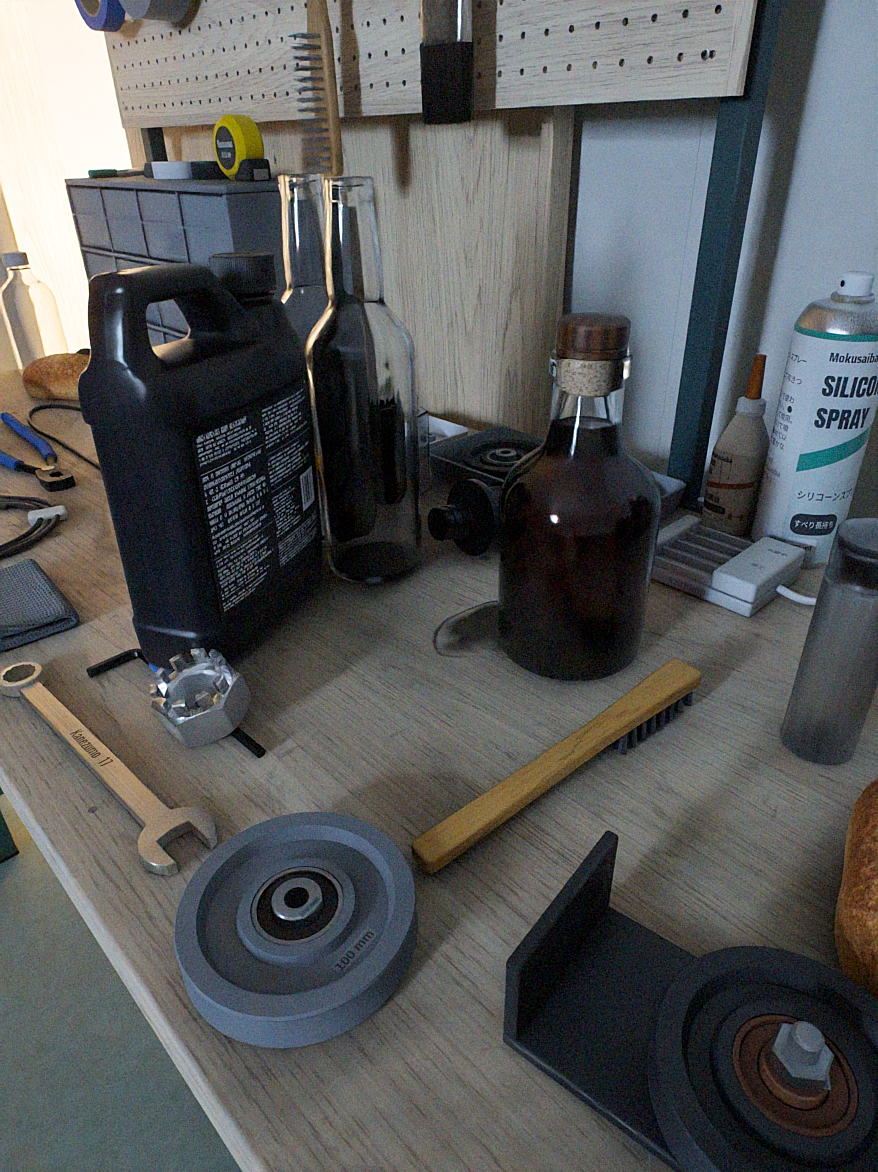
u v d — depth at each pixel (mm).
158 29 995
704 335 632
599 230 783
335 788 404
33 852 1438
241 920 313
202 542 436
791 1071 239
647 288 768
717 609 552
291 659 506
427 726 446
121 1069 1097
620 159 740
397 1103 271
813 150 619
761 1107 242
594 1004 295
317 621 546
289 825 354
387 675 489
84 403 404
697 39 534
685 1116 238
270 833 350
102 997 1190
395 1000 304
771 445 588
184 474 414
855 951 291
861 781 403
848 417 540
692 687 437
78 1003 1183
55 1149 1010
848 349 517
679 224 721
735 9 511
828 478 563
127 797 392
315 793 401
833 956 317
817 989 275
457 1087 275
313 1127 265
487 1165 254
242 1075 280
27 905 1337
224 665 430
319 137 762
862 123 589
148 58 1036
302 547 538
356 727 446
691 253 723
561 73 616
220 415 423
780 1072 244
